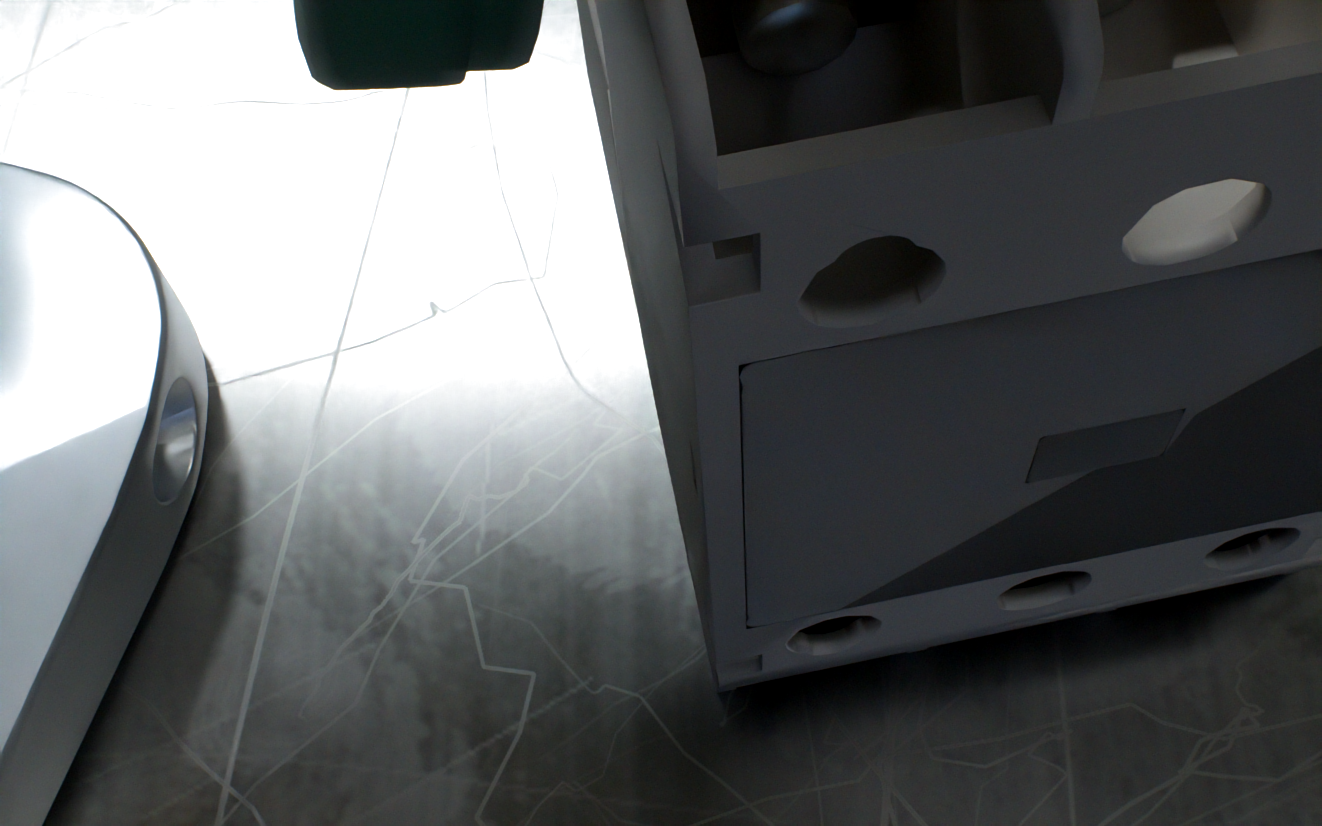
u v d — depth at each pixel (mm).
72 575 120
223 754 128
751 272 72
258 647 131
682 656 129
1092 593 118
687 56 62
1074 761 125
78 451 124
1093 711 126
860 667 128
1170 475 101
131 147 153
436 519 135
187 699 130
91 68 157
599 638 130
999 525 102
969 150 66
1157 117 66
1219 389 91
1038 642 129
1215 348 86
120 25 159
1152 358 86
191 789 127
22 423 125
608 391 140
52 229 133
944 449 91
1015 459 94
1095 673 127
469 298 144
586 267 145
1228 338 85
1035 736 125
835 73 83
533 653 130
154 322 129
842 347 78
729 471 88
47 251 132
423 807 125
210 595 133
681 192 64
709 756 126
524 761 126
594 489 136
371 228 148
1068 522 104
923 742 126
